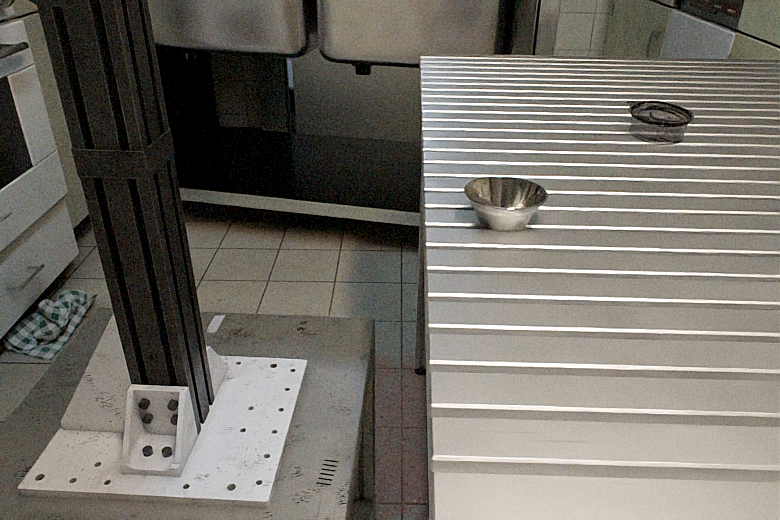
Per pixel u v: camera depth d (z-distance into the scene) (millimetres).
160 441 670
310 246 2088
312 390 770
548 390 368
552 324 426
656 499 301
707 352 401
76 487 626
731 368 388
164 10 1918
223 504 620
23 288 1611
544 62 1134
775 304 453
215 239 2123
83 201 2052
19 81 1554
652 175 664
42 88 1806
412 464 1282
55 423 716
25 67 1582
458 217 569
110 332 624
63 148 1925
